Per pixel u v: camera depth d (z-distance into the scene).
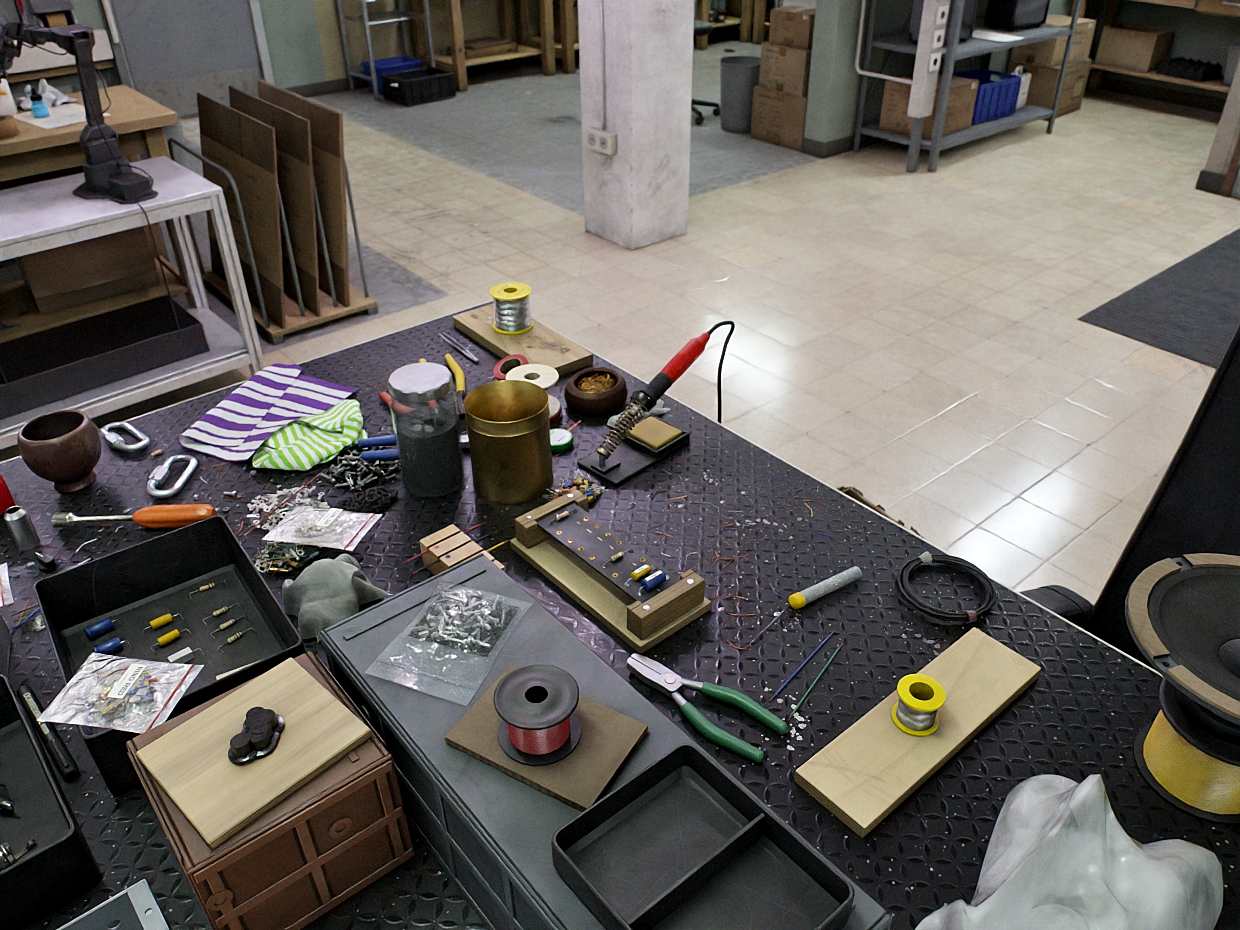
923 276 3.858
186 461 1.220
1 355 2.800
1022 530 2.459
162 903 0.718
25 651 0.943
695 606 0.975
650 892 0.577
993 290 3.738
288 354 3.327
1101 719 0.860
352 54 6.677
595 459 1.216
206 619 0.976
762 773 0.816
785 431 2.873
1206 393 1.080
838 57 4.967
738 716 0.869
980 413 2.952
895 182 4.890
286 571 1.038
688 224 4.382
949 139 5.064
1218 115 6.078
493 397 1.170
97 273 3.163
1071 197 4.687
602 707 0.696
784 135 5.408
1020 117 5.474
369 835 0.702
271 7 6.193
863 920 0.564
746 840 0.593
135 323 2.973
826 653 0.935
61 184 2.811
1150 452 2.761
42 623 0.972
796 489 1.167
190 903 0.718
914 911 0.709
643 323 3.507
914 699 0.818
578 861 0.595
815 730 0.855
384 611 0.795
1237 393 1.052
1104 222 4.386
